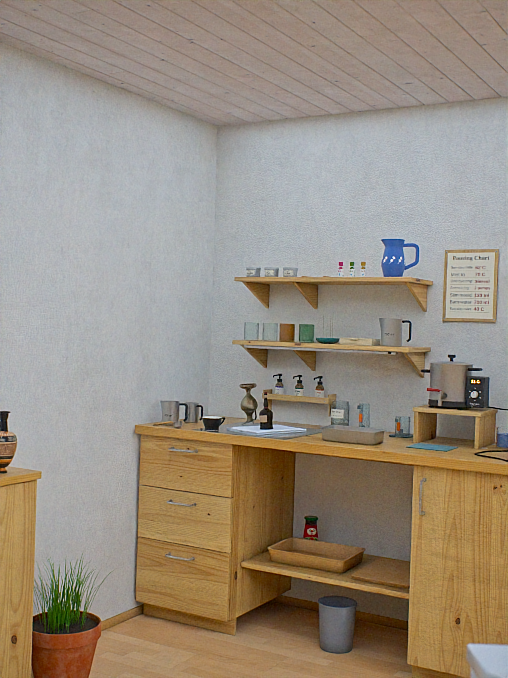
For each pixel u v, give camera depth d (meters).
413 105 4.084
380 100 4.013
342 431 3.691
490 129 3.919
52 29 3.180
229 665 3.605
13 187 3.417
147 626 4.034
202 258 4.558
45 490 3.626
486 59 3.364
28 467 3.538
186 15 2.988
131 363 4.083
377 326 4.182
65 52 3.448
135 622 4.082
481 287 3.924
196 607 3.964
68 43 3.334
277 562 3.973
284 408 4.428
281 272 4.441
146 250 4.151
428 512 3.428
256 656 3.712
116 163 3.942
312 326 4.353
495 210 3.906
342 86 3.801
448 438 3.961
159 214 4.228
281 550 3.952
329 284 4.273
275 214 4.460
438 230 4.035
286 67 3.549
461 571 3.362
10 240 3.413
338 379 4.281
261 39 3.213
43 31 3.205
